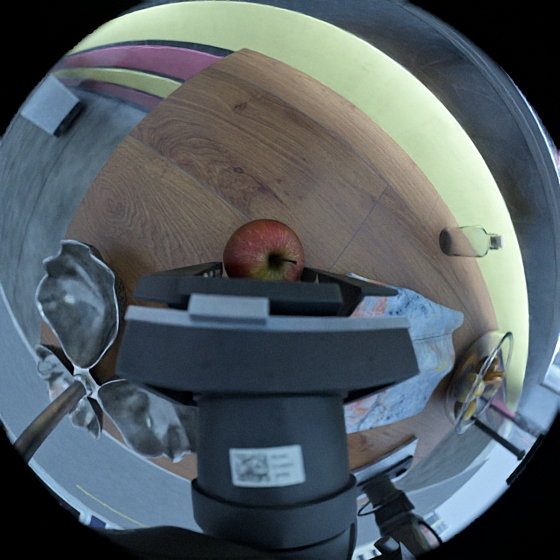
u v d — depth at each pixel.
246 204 0.190
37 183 0.667
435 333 0.233
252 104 0.176
